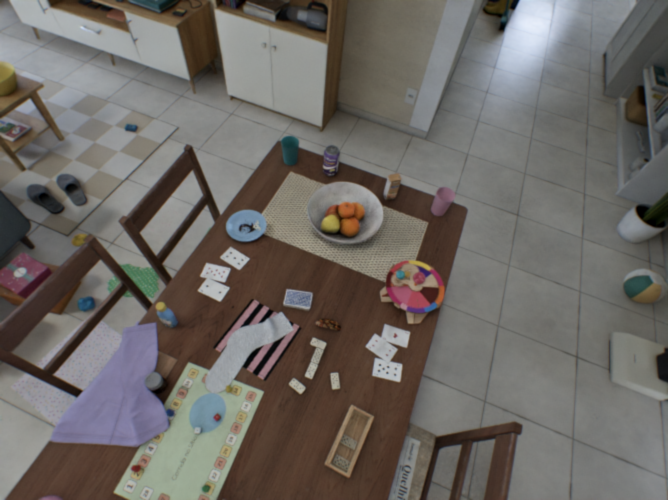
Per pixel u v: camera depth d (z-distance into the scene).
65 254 2.168
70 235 2.238
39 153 2.546
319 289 1.345
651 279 2.211
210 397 1.117
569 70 3.774
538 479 1.771
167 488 0.988
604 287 2.395
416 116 2.872
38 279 1.829
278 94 2.793
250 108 3.006
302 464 1.048
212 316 1.254
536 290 2.336
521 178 2.863
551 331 2.193
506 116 3.265
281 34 2.419
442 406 1.909
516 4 4.328
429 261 1.453
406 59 2.570
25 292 1.796
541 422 1.912
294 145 1.635
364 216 1.501
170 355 1.174
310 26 2.397
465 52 3.771
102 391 1.096
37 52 3.139
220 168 2.633
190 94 3.030
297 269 1.380
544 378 2.038
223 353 1.189
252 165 2.677
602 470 1.818
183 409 1.093
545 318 2.236
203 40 2.878
